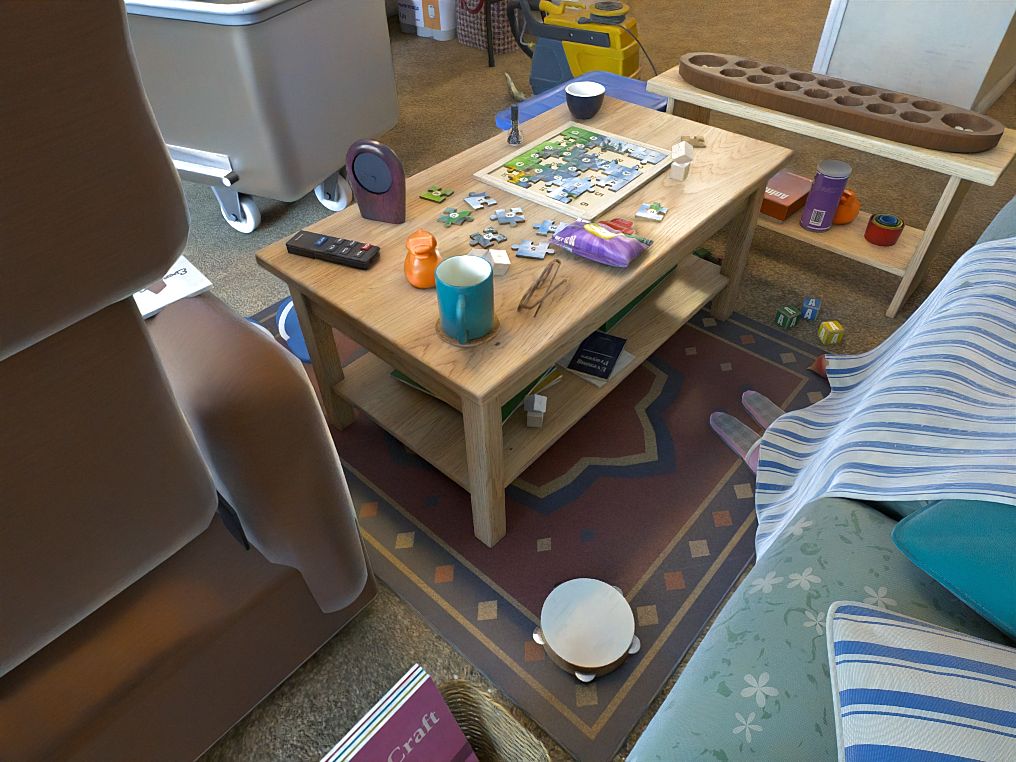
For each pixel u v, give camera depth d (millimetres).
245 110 1661
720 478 1351
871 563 730
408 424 1294
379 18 1948
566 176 1342
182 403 744
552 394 1348
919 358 990
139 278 476
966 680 539
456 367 943
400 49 3374
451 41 3454
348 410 1448
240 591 886
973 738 498
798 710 615
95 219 411
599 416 1483
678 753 607
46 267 404
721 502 1308
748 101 1685
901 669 556
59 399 482
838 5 2520
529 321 1016
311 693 1060
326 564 921
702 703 641
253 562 918
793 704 620
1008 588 627
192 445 665
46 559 556
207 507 733
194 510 702
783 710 617
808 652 656
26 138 355
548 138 1474
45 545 545
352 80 1903
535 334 993
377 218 1238
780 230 1811
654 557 1222
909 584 709
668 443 1422
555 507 1306
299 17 1644
